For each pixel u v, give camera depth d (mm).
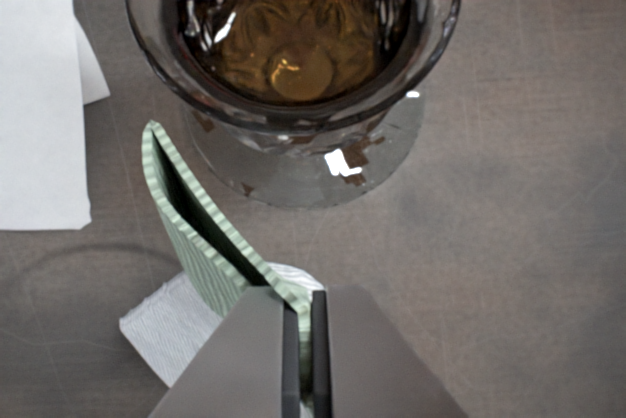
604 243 370
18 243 382
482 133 377
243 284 187
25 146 369
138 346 347
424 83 381
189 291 282
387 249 374
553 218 372
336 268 374
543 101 378
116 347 374
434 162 377
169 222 202
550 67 379
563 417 362
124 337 375
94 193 383
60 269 379
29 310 378
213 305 213
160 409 142
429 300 370
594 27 380
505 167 375
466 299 370
